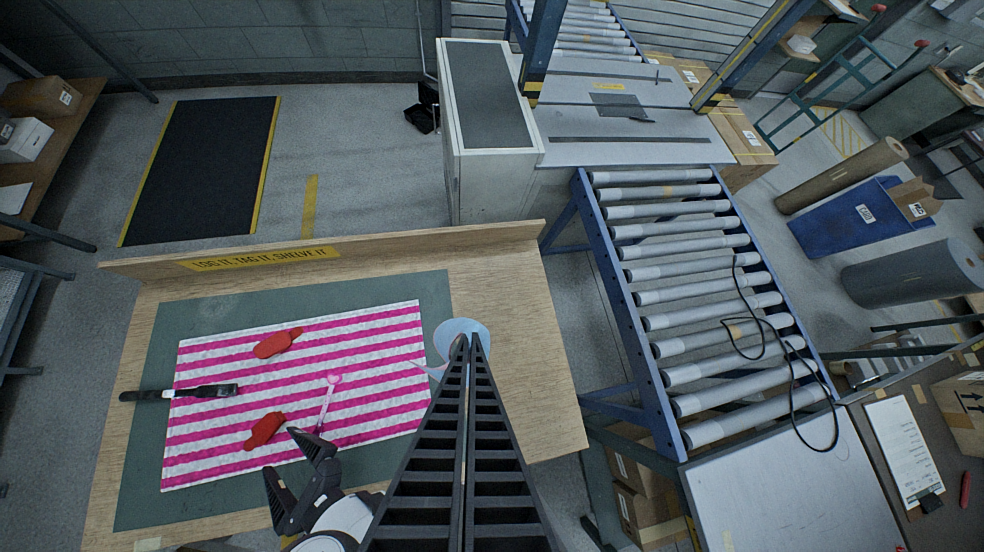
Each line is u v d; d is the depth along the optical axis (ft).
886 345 5.036
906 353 3.785
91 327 3.954
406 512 0.284
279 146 5.747
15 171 4.026
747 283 2.589
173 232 4.703
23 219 3.767
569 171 2.955
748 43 2.775
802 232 6.829
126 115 5.516
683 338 2.266
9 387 3.473
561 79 3.381
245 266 1.961
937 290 5.126
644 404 2.231
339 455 1.652
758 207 7.252
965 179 10.605
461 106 2.679
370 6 5.359
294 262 2.050
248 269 2.006
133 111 5.580
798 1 2.292
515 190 3.127
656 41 6.840
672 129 3.330
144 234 4.612
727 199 3.016
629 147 3.066
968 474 2.100
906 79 9.428
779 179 7.914
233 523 1.452
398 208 5.574
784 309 2.664
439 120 6.696
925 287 5.257
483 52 3.090
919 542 1.848
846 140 9.676
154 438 1.530
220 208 5.007
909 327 5.570
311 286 2.019
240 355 1.764
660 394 2.063
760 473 1.911
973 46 8.141
